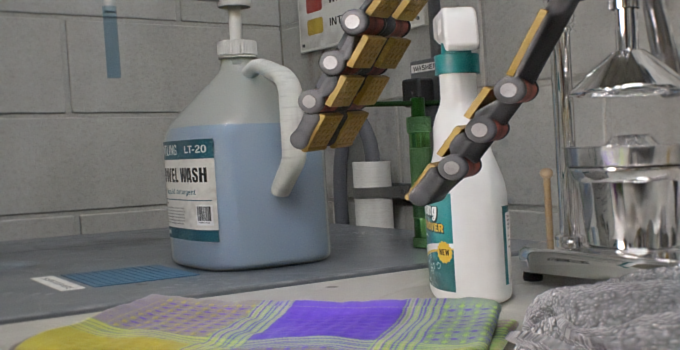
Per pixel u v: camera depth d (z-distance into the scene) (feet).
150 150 4.899
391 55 1.391
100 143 4.743
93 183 4.721
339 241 3.536
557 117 2.325
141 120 4.871
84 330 1.549
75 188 4.668
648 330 0.765
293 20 5.231
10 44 4.486
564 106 2.313
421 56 4.230
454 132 1.291
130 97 4.837
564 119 2.315
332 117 1.374
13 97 4.493
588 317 1.117
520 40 3.668
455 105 2.063
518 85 1.227
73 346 1.420
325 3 4.864
